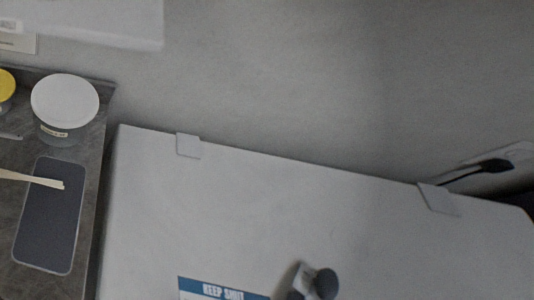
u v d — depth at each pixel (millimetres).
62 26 393
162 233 688
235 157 797
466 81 594
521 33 504
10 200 754
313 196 732
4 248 688
